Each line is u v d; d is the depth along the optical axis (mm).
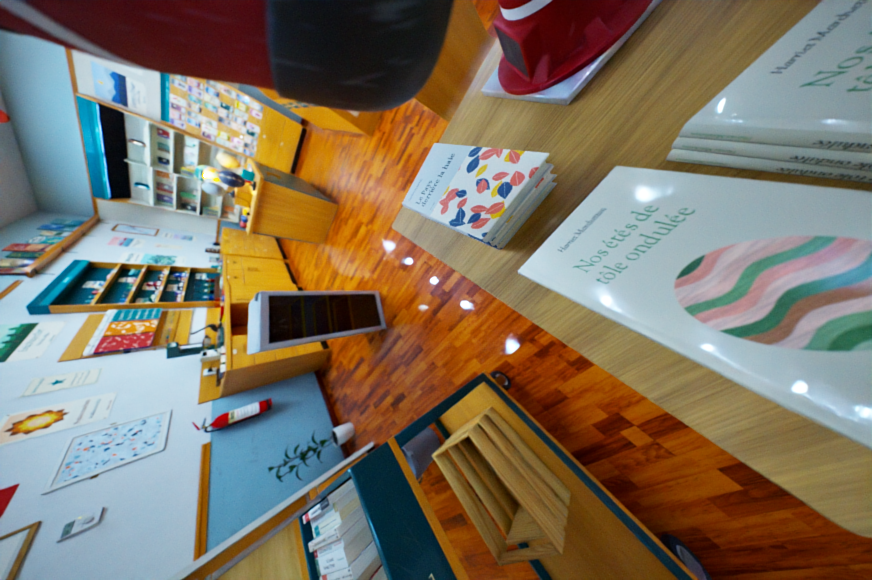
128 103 2917
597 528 653
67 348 1835
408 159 1751
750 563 576
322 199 2500
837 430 107
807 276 115
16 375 1585
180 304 2614
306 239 2748
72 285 2294
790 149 155
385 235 1896
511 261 330
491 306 1148
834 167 154
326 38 74
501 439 773
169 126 3205
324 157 3151
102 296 2335
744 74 158
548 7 230
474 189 290
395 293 1733
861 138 129
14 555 1049
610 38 245
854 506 149
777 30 185
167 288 2825
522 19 247
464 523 1160
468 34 689
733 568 592
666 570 556
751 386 124
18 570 1027
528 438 805
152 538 1240
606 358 245
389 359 1721
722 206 136
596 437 812
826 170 157
